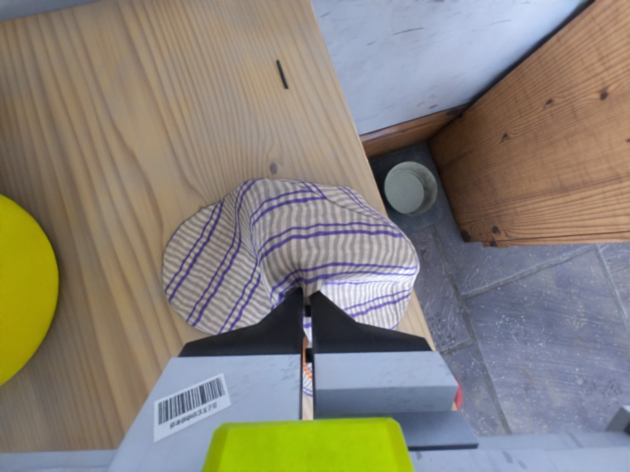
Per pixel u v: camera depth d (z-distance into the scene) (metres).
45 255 0.166
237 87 0.199
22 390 0.168
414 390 0.066
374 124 0.649
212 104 0.196
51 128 0.184
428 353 0.075
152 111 0.192
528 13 0.415
